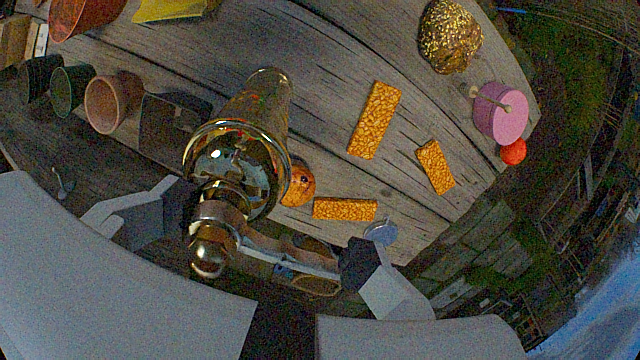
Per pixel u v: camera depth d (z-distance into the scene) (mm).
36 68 104
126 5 175
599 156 1090
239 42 248
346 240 465
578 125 1130
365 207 399
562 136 1261
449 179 375
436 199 422
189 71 259
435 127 335
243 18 230
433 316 61
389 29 249
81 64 200
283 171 98
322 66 276
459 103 310
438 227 474
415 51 266
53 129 187
